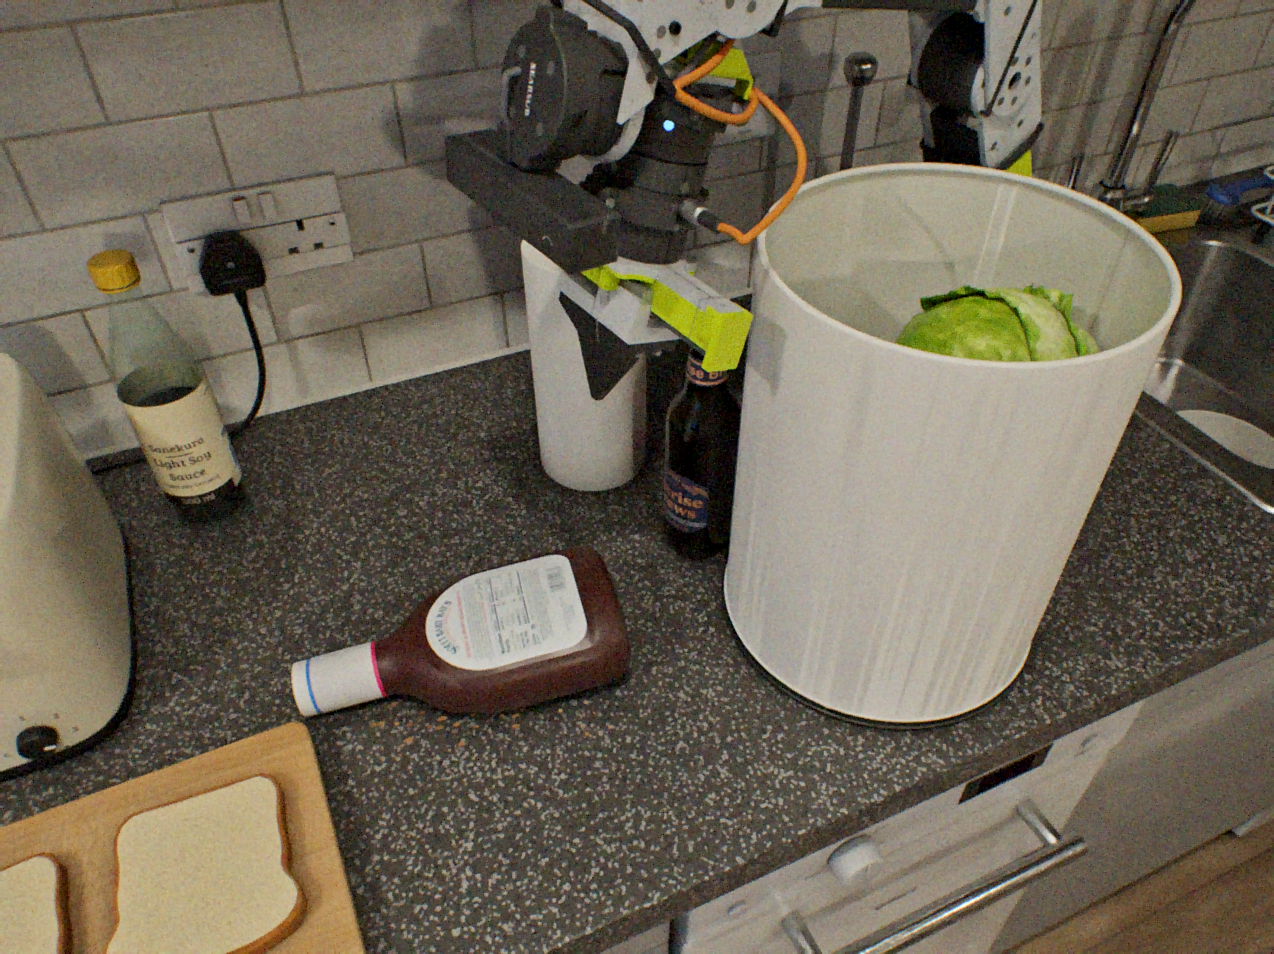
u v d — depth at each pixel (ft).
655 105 1.568
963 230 2.206
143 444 2.544
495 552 2.661
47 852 1.939
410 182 2.859
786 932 2.665
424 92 2.713
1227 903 4.899
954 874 3.004
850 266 2.276
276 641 2.430
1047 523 1.834
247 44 2.452
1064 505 1.821
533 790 2.118
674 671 2.357
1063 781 2.875
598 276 1.737
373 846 2.022
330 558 2.646
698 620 2.478
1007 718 2.253
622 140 1.540
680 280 1.702
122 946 1.759
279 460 2.957
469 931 1.890
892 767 2.158
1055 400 1.596
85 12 2.268
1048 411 1.610
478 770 2.155
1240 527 2.726
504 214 1.579
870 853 2.357
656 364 3.334
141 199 2.576
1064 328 1.868
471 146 1.635
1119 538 2.695
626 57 1.493
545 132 1.484
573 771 2.152
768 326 1.814
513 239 3.123
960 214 2.184
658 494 2.836
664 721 2.250
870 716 2.221
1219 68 4.020
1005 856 3.121
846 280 2.300
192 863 1.876
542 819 2.066
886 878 2.740
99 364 2.807
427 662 2.167
